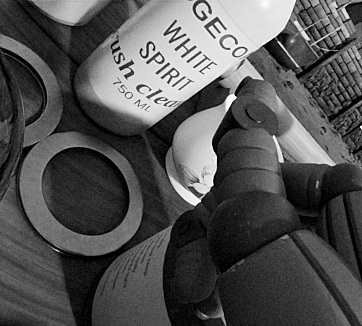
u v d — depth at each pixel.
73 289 0.089
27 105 0.117
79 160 0.136
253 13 0.160
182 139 0.201
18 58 0.120
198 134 0.201
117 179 0.157
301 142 0.405
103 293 0.089
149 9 0.153
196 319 0.071
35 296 0.071
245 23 0.162
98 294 0.089
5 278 0.063
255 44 0.183
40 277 0.078
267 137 0.060
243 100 0.067
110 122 0.163
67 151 0.130
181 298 0.053
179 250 0.060
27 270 0.074
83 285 0.095
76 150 0.137
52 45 0.154
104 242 0.117
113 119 0.163
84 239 0.107
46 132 0.118
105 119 0.160
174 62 0.158
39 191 0.098
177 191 0.205
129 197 0.153
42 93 0.131
